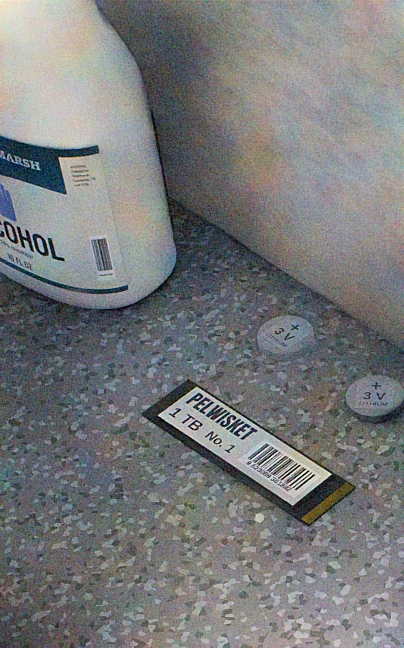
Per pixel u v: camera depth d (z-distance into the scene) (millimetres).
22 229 637
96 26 590
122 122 603
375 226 638
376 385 621
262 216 692
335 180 640
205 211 723
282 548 579
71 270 640
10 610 568
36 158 605
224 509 591
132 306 658
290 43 611
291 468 599
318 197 655
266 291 660
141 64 693
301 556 577
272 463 600
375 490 594
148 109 616
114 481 602
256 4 613
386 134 601
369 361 634
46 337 650
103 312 657
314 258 681
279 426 615
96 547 583
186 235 683
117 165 611
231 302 657
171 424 615
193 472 603
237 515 589
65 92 589
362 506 589
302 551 578
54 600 570
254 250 712
